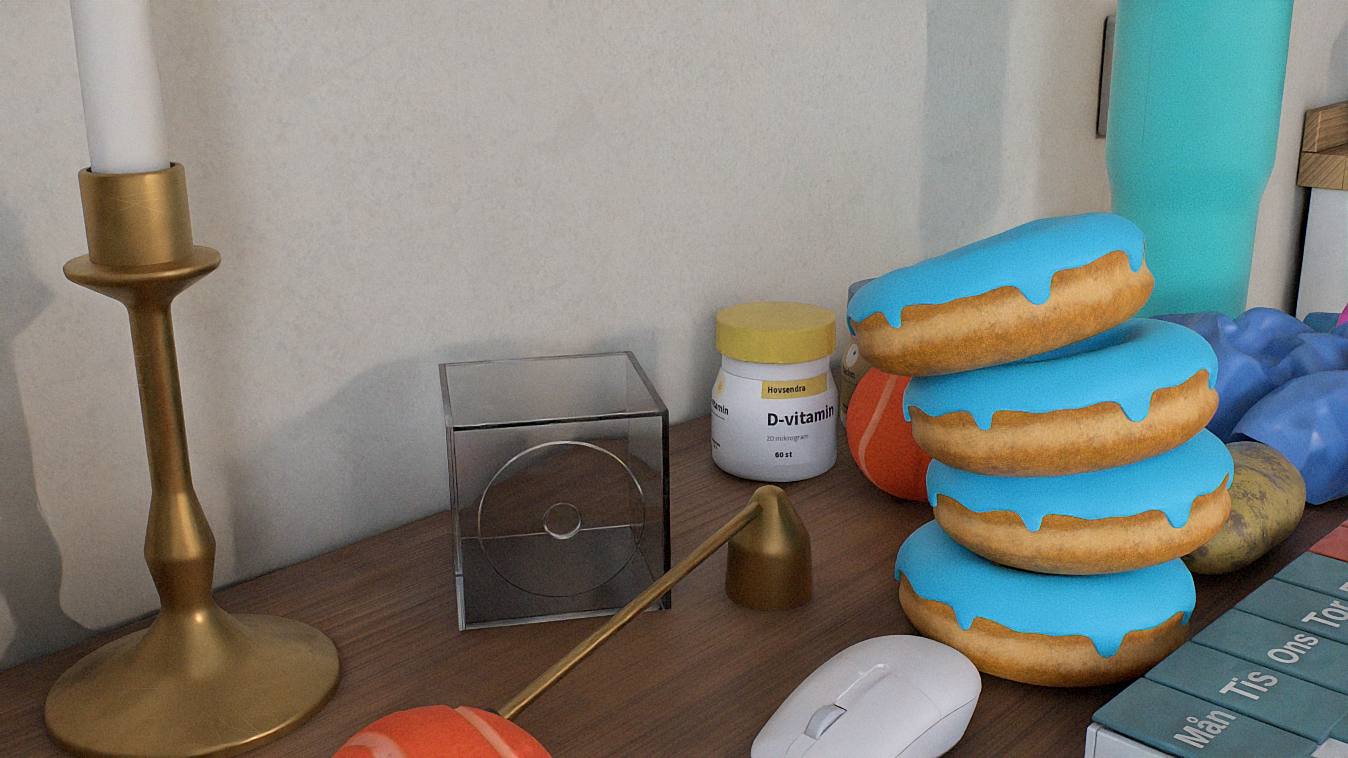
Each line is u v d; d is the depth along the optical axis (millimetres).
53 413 468
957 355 407
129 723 409
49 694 434
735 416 606
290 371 534
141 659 427
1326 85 1327
